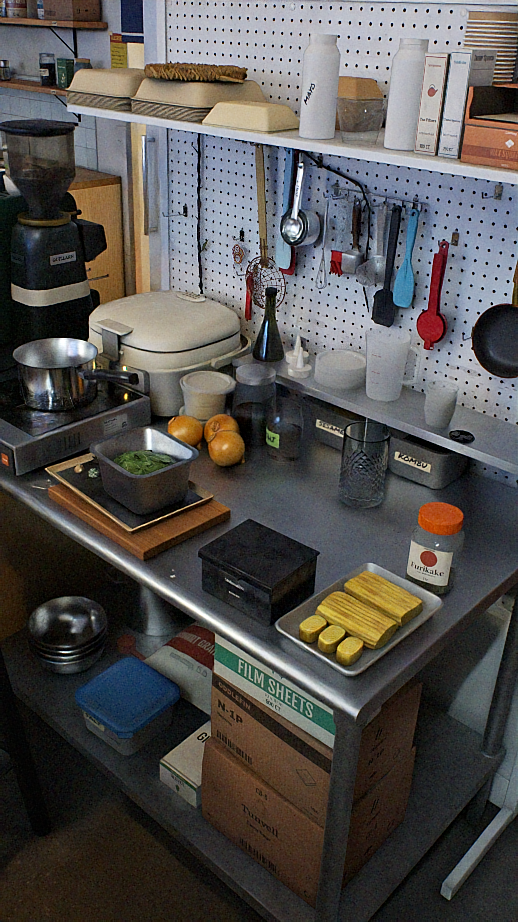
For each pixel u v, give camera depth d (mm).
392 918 1855
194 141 2054
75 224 2211
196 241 2165
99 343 1988
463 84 1287
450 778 1892
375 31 1630
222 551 1357
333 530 1577
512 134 1240
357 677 1228
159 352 1892
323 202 1850
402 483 1746
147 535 1501
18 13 4735
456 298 1702
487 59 1296
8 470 1698
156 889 1896
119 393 1902
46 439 1713
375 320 1817
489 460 1566
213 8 1879
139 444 1653
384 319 1805
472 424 1691
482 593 1420
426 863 1979
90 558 2493
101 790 2130
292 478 1749
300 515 1621
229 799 1668
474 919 1859
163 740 1961
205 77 1644
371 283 1798
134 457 1568
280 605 1323
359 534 1568
